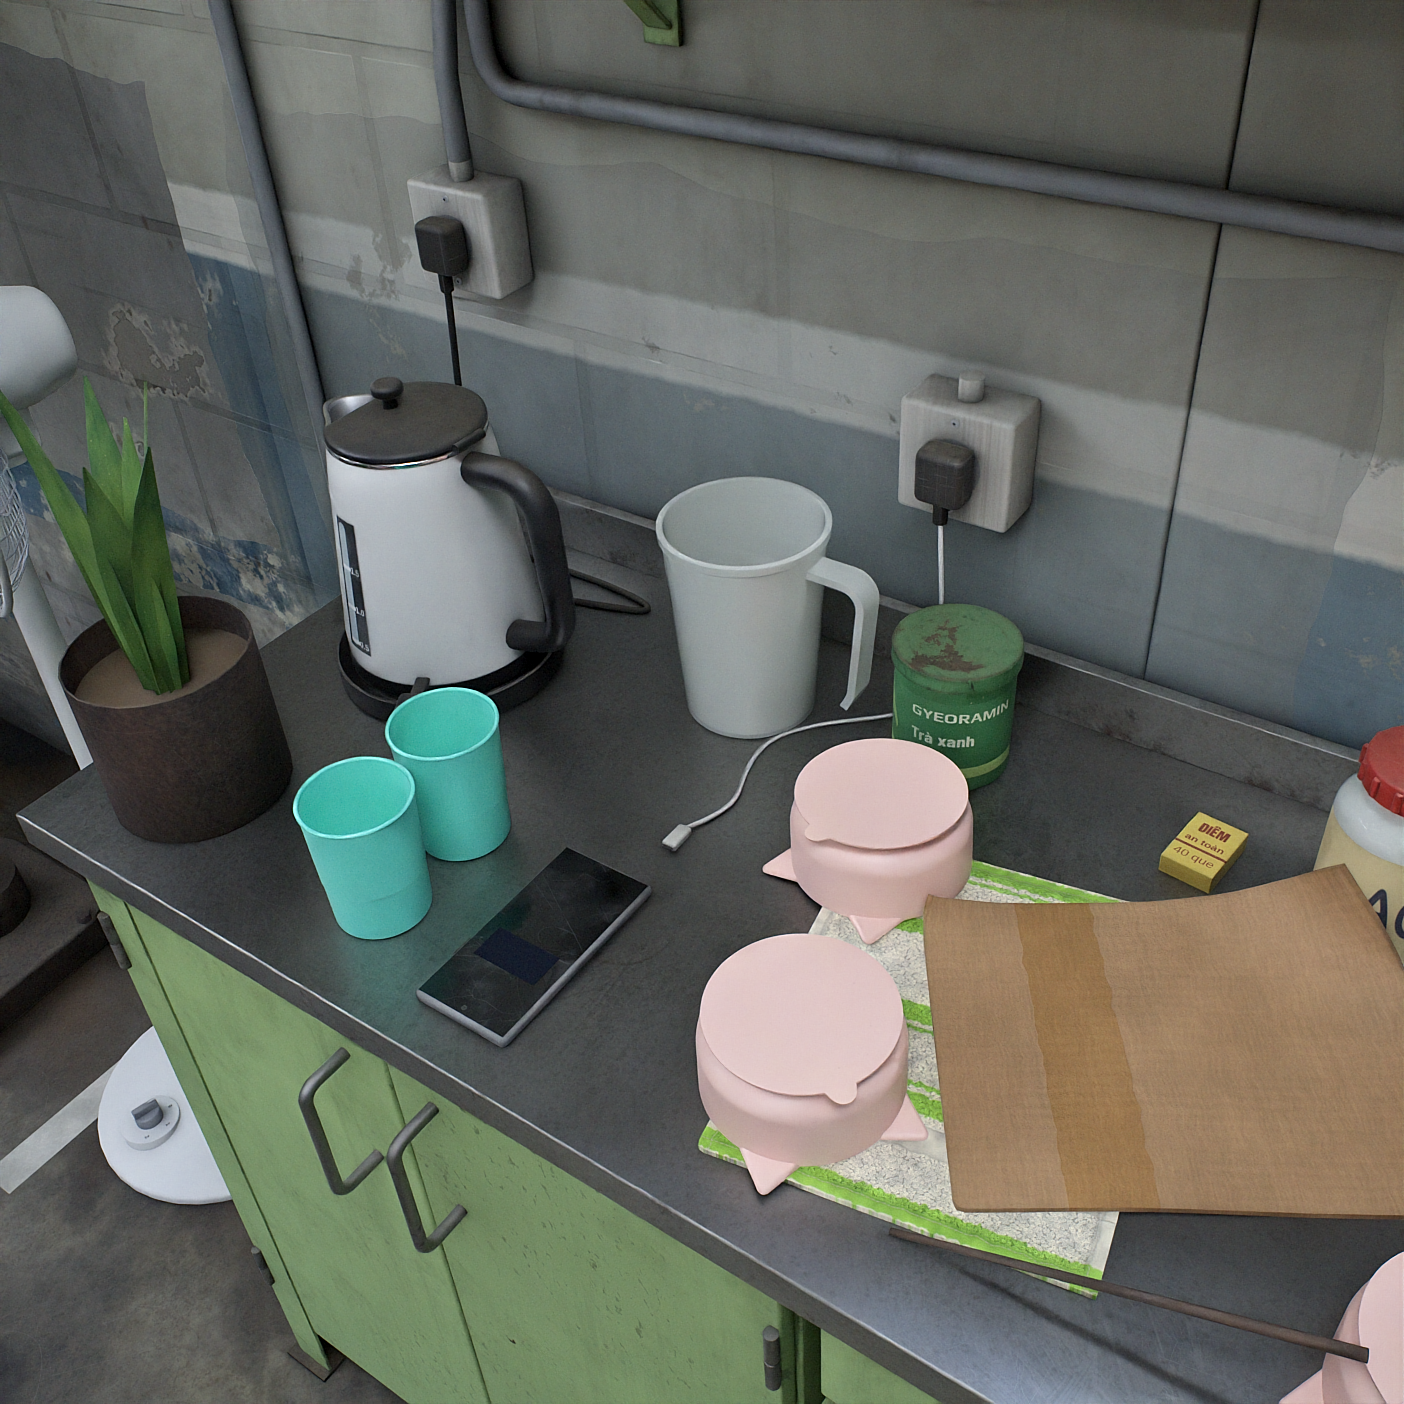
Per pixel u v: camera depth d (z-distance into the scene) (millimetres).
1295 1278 727
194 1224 1686
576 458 1262
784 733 1076
